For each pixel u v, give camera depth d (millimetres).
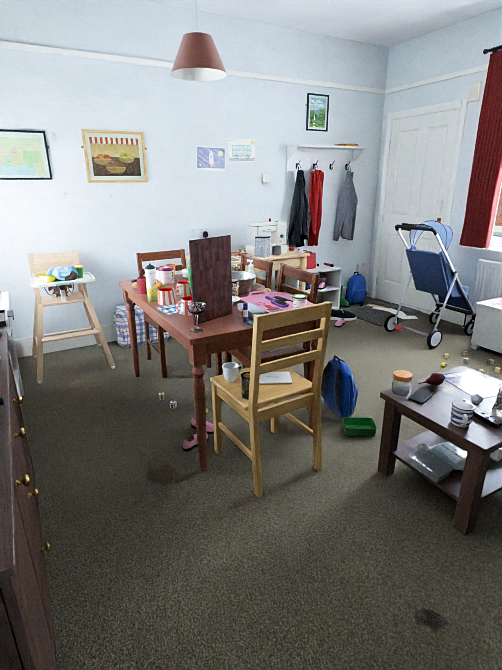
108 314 3909
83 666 1301
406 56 4368
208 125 3845
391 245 4981
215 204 4101
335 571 1610
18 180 3264
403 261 4861
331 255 4990
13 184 3255
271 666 1296
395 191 4798
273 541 1747
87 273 3210
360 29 3999
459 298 4020
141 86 3486
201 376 1986
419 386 2076
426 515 1875
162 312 2270
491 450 1607
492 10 3576
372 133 4759
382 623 1419
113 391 3025
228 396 2036
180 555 1686
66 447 2386
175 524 1839
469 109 3892
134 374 3291
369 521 1845
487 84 3620
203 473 2161
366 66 4467
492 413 1829
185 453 2322
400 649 1339
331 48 4211
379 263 5189
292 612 1458
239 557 1674
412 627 1405
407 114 4465
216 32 3645
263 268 2911
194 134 3808
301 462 2238
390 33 4115
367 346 3804
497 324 3482
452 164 4134
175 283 2927
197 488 2055
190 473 2162
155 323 3110
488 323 3549
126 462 2252
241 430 2533
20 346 3607
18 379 2768
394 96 4580
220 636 1383
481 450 1599
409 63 4351
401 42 4385
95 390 3042
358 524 1829
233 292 2468
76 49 3198
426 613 1449
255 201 4300
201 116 3792
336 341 3931
